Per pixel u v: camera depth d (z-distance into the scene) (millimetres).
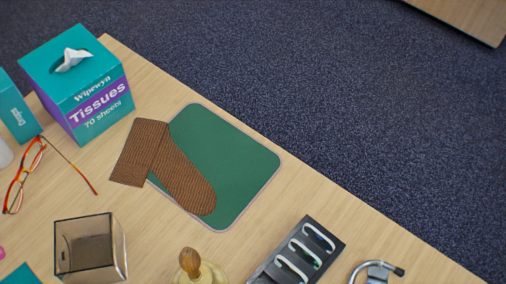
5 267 679
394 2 2013
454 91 1777
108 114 776
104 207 731
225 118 814
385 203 1539
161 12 1953
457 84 1795
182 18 1938
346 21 1948
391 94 1763
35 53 723
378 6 1998
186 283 618
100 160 772
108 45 897
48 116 813
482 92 1778
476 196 1557
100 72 706
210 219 721
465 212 1527
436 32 1930
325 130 1676
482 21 1767
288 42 1882
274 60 1833
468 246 1469
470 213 1526
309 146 1642
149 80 857
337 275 684
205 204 729
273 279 659
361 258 698
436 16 1883
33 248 695
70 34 743
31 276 673
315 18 1953
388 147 1646
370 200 1543
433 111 1728
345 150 1637
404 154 1633
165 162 764
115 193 743
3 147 734
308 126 1683
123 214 725
